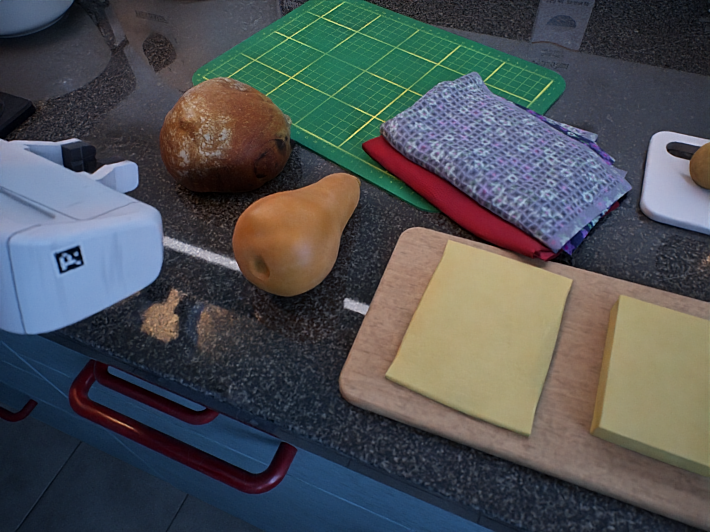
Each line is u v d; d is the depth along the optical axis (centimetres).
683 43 52.1
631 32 53.6
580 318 32.9
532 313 32.7
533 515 27.3
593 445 28.3
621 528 26.8
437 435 29.9
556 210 36.2
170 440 41.9
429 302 33.4
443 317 32.7
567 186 37.7
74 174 27.4
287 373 32.5
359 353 32.0
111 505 115.5
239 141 38.7
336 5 58.3
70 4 58.2
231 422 43.7
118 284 24.6
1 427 126.8
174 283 36.8
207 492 90.4
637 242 37.6
